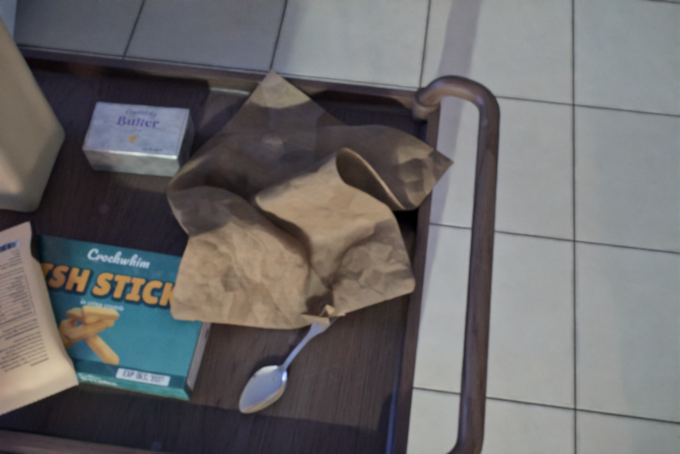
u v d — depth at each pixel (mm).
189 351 680
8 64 702
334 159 686
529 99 1773
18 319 667
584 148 1705
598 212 1627
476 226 704
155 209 790
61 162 818
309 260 754
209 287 688
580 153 1699
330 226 746
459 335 1495
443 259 1574
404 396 673
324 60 1828
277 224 747
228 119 845
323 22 1886
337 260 746
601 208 1631
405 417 665
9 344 656
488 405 1429
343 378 704
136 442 676
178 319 684
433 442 1396
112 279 713
